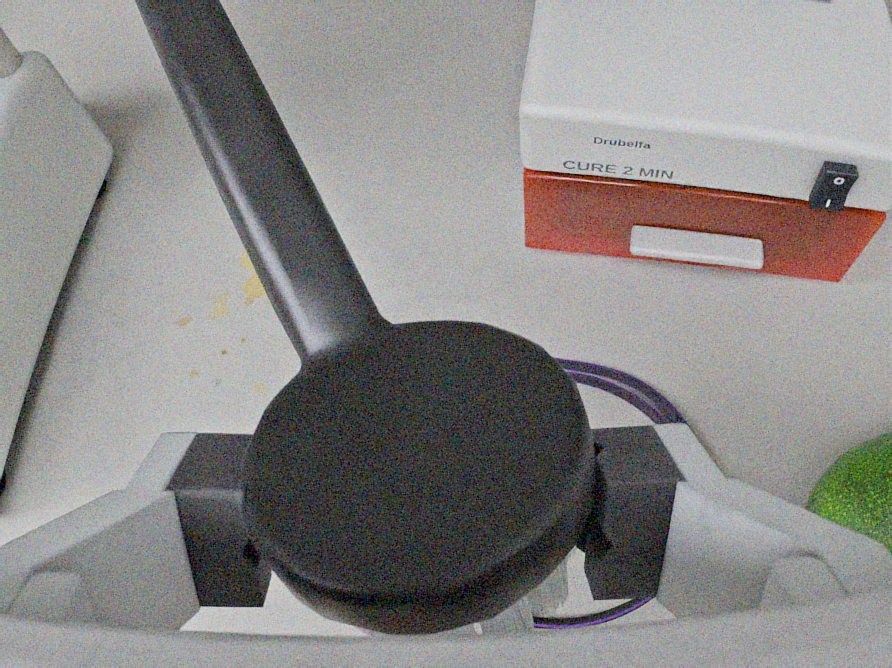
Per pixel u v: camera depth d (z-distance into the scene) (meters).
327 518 0.074
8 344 0.326
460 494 0.073
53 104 0.342
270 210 0.095
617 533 0.082
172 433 0.090
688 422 0.319
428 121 0.408
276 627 0.296
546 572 0.072
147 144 0.424
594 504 0.086
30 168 0.331
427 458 0.077
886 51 0.258
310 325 0.093
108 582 0.069
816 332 0.331
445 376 0.086
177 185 0.406
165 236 0.391
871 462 0.251
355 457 0.079
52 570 0.062
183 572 0.079
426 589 0.066
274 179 0.096
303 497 0.076
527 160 0.286
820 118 0.246
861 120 0.244
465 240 0.370
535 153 0.280
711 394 0.323
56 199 0.355
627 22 0.273
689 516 0.078
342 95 0.423
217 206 0.396
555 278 0.356
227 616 0.299
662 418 0.316
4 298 0.321
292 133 0.414
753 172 0.265
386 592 0.066
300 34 0.453
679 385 0.327
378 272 0.367
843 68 0.255
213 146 0.096
